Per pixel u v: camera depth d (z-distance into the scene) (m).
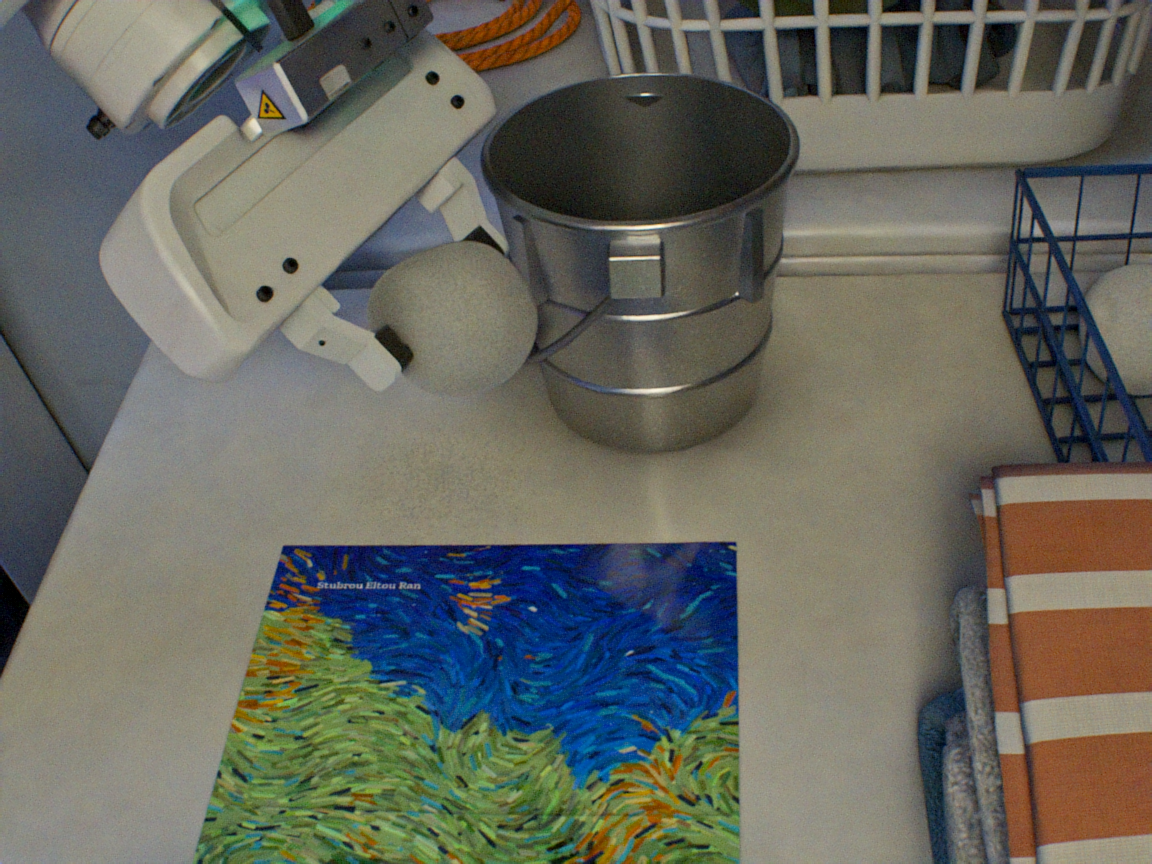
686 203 0.749
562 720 0.587
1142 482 0.468
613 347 0.663
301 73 0.514
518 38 1.073
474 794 0.561
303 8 0.529
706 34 1.064
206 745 0.590
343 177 0.581
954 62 0.930
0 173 1.847
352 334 0.564
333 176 0.578
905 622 0.613
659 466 0.704
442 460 0.720
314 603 0.649
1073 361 0.734
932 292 0.797
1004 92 0.848
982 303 0.785
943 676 0.588
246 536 0.689
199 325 0.521
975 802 0.437
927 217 0.857
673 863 0.529
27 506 1.969
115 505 0.713
